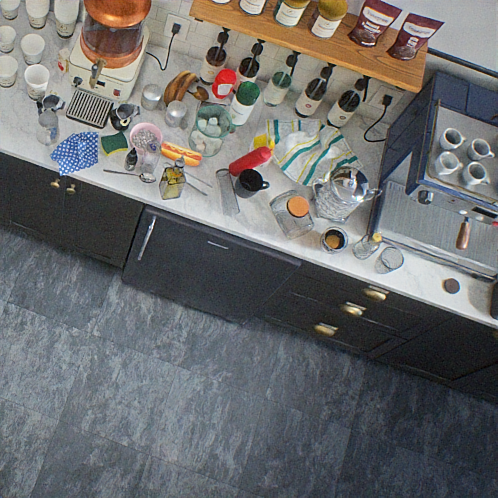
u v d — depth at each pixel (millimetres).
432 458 3165
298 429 3218
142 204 2744
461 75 2417
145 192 2663
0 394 3265
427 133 2283
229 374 3315
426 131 2289
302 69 2713
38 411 3238
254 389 3289
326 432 3213
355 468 3149
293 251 2580
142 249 2895
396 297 2630
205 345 3368
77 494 3098
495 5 2122
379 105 2705
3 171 2949
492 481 3120
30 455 3161
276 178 2694
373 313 2842
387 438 3202
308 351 3361
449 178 2213
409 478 3130
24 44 2824
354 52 2325
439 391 3288
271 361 3341
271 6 2391
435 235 2533
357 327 3019
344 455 3172
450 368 3034
